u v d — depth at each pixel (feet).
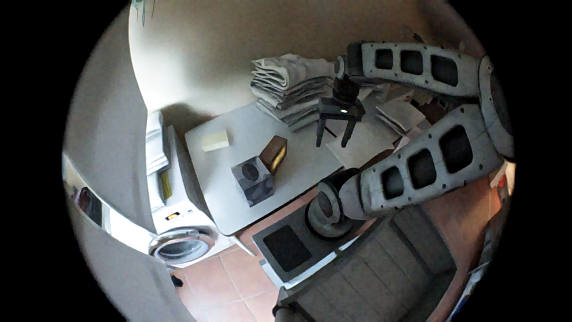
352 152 2.623
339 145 2.775
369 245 1.488
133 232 1.294
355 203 0.986
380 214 0.853
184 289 2.757
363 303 1.054
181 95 2.488
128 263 0.463
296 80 2.284
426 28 5.162
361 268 1.331
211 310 2.521
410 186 0.572
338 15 2.884
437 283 0.791
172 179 1.865
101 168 0.503
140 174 1.196
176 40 1.626
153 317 0.264
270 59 2.368
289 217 1.910
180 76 2.210
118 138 0.824
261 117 3.240
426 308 0.533
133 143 1.136
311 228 1.699
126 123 0.993
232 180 2.338
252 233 4.159
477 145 0.210
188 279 3.013
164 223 1.679
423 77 0.421
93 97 0.296
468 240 2.924
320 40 3.360
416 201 0.538
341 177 1.301
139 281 0.460
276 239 1.734
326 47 3.627
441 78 0.346
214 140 2.657
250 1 1.791
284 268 1.525
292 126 2.871
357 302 1.075
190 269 3.235
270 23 2.426
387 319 0.807
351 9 2.807
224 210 2.046
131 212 0.820
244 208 2.087
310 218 1.659
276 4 2.084
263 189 1.963
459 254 2.726
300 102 2.803
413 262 1.258
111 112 0.663
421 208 1.193
